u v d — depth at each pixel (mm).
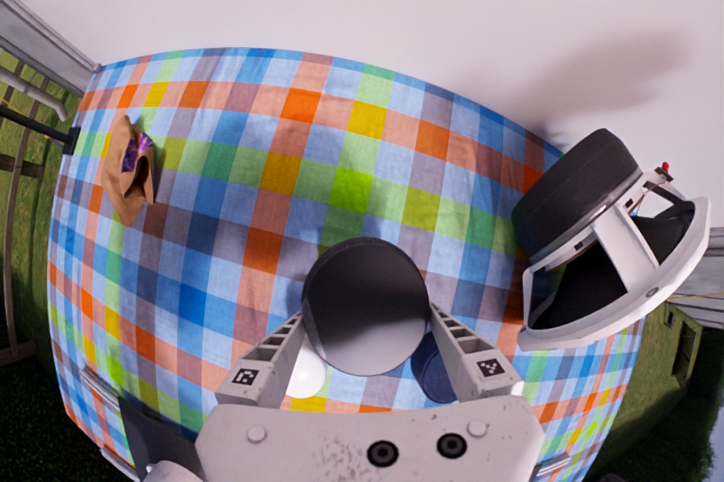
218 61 284
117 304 261
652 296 84
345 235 300
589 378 346
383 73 308
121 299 263
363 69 305
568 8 110
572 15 114
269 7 210
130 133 235
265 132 291
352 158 302
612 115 194
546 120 286
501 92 277
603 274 159
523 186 327
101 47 194
